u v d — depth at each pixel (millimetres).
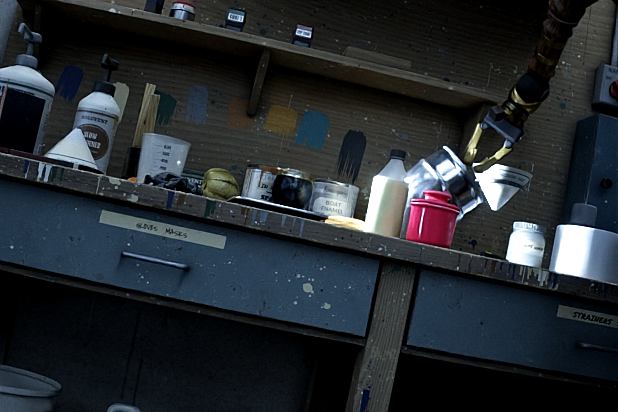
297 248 1703
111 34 2242
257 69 2250
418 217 1769
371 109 2321
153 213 1670
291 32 2306
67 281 1657
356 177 2304
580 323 1771
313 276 1703
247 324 2265
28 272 1648
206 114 2262
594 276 1784
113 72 2236
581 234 1805
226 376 2249
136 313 2229
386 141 2321
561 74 2402
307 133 2293
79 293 2213
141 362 2222
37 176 1623
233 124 2269
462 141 2333
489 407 2337
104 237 1655
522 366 1790
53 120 2208
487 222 2344
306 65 2226
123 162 2225
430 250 1715
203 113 2260
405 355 2315
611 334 1779
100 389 2203
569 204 2338
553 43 1792
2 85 1879
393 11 2348
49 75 2214
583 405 2374
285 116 2288
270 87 2289
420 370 2549
